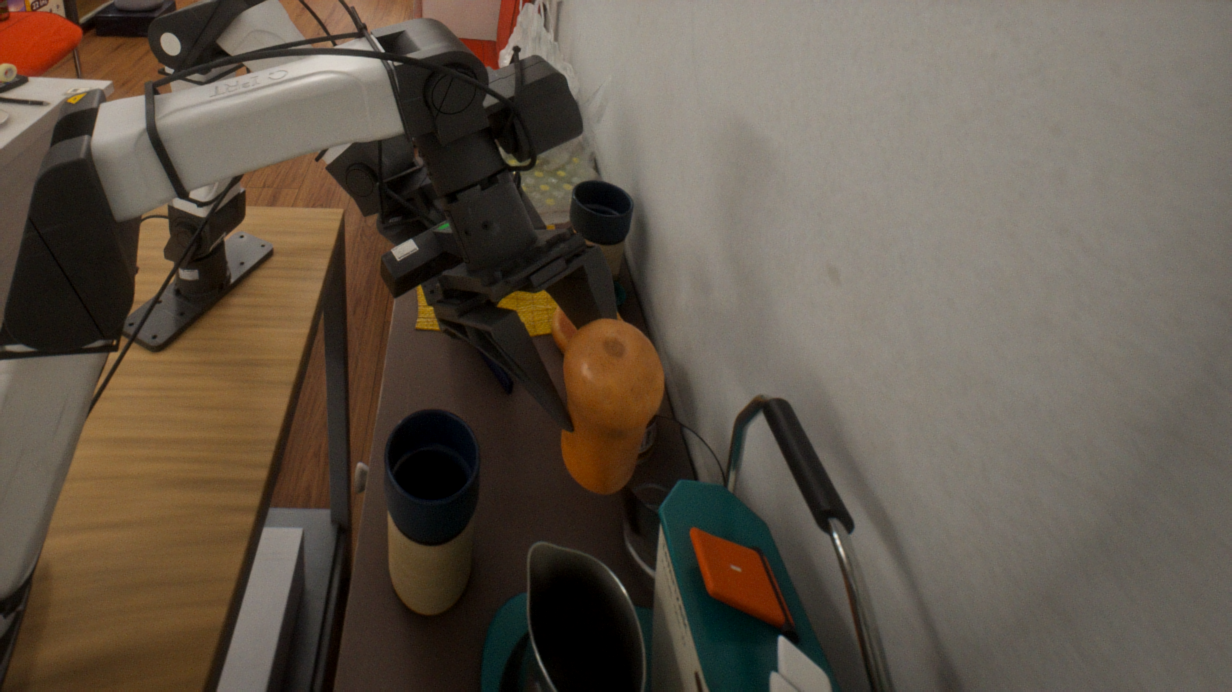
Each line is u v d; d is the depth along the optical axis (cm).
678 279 74.6
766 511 54.0
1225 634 27.6
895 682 42.4
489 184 48.9
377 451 69.1
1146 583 29.0
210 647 56.3
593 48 126.3
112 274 39.4
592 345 40.3
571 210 90.2
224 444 69.7
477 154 48.3
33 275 37.8
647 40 89.3
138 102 42.5
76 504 65.2
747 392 56.8
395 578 57.9
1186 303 25.8
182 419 72.2
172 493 65.5
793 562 50.8
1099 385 28.5
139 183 39.6
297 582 111.3
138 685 55.3
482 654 54.5
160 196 40.6
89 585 60.1
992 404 32.7
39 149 142.1
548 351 81.1
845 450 43.4
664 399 75.6
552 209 106.6
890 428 39.2
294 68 44.4
